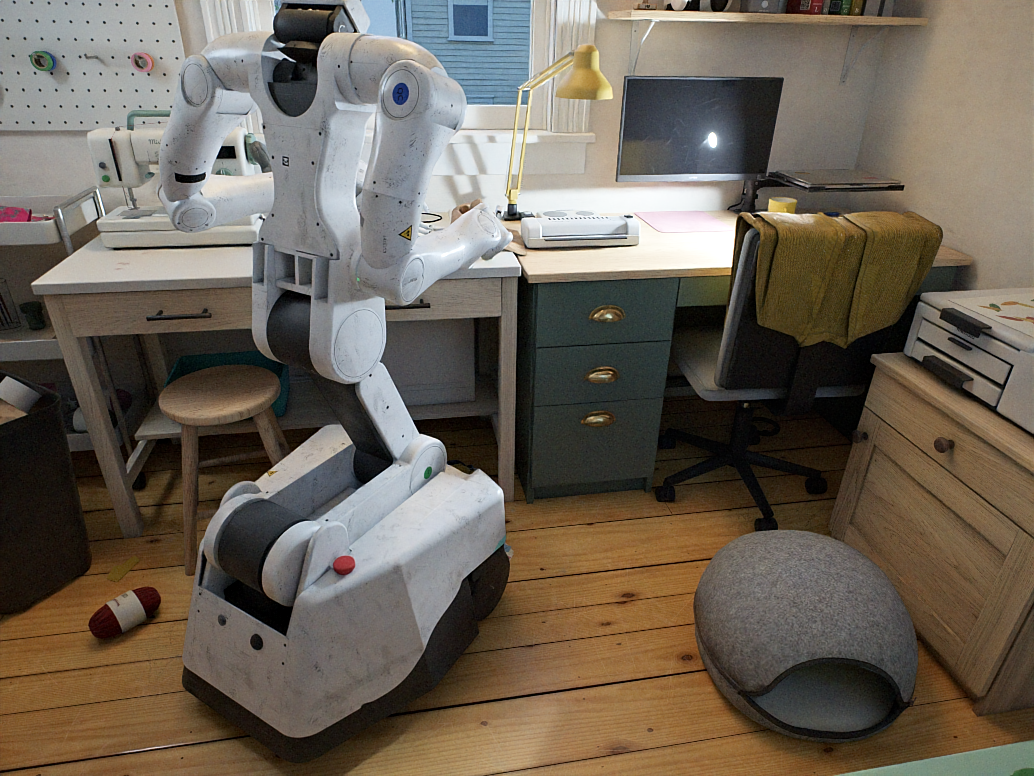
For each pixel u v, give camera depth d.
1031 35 1.703
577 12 1.984
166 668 1.507
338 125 1.069
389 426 1.410
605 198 2.281
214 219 1.369
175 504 2.024
